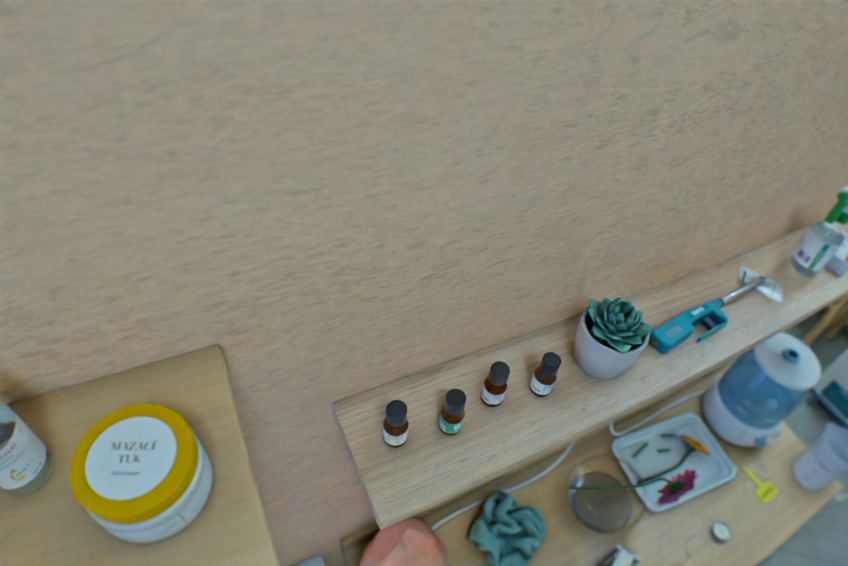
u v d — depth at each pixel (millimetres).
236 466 346
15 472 291
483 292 557
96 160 278
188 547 304
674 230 666
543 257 564
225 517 320
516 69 373
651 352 660
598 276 654
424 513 964
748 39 468
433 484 509
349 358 526
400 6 301
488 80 368
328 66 307
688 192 614
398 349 557
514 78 378
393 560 763
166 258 346
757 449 1142
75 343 355
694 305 732
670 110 488
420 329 550
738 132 575
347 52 306
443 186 420
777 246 860
